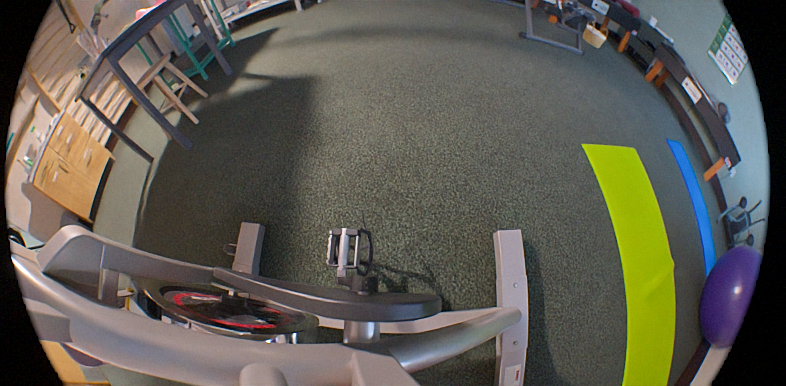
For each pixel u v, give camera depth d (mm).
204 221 680
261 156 804
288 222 670
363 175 736
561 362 384
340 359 174
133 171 873
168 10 473
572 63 1117
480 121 826
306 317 382
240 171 778
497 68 1013
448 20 1341
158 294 185
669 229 485
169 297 218
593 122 827
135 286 144
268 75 1095
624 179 654
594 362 342
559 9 954
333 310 182
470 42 1156
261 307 418
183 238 646
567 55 1175
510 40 1205
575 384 321
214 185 755
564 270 533
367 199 695
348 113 876
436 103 880
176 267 223
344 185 722
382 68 1021
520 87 936
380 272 589
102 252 83
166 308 154
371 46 1146
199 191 747
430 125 823
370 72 1009
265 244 636
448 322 463
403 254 610
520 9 1673
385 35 1214
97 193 756
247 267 537
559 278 524
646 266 448
